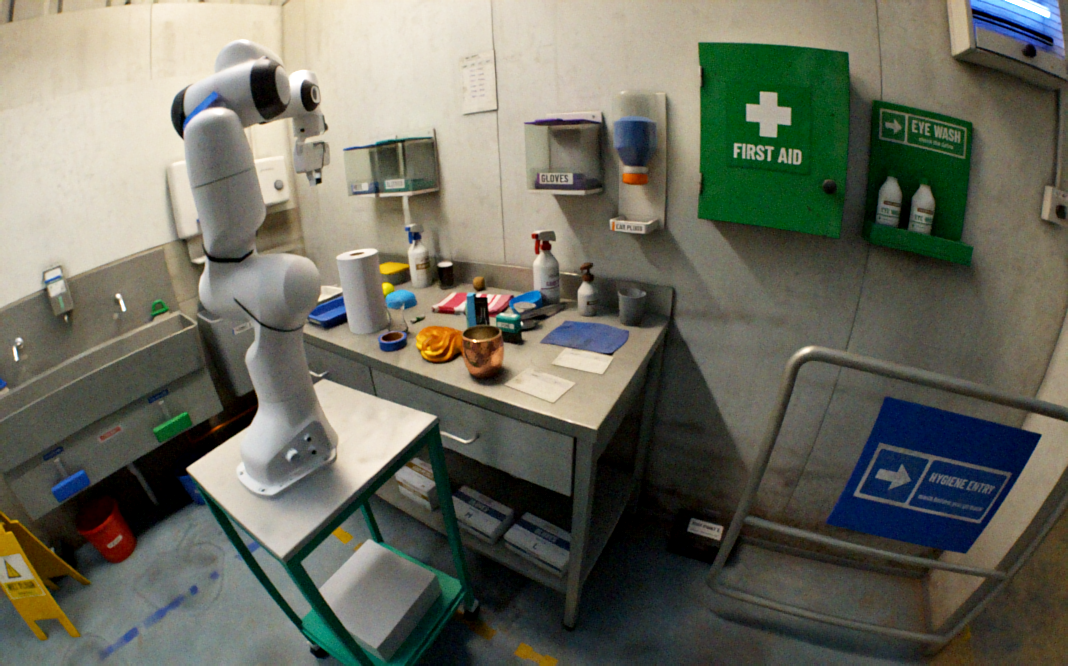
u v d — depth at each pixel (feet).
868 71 2.097
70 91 2.880
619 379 2.908
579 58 3.417
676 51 2.935
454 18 3.872
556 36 3.427
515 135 4.112
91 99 3.206
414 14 4.095
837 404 3.237
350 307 3.796
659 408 4.405
